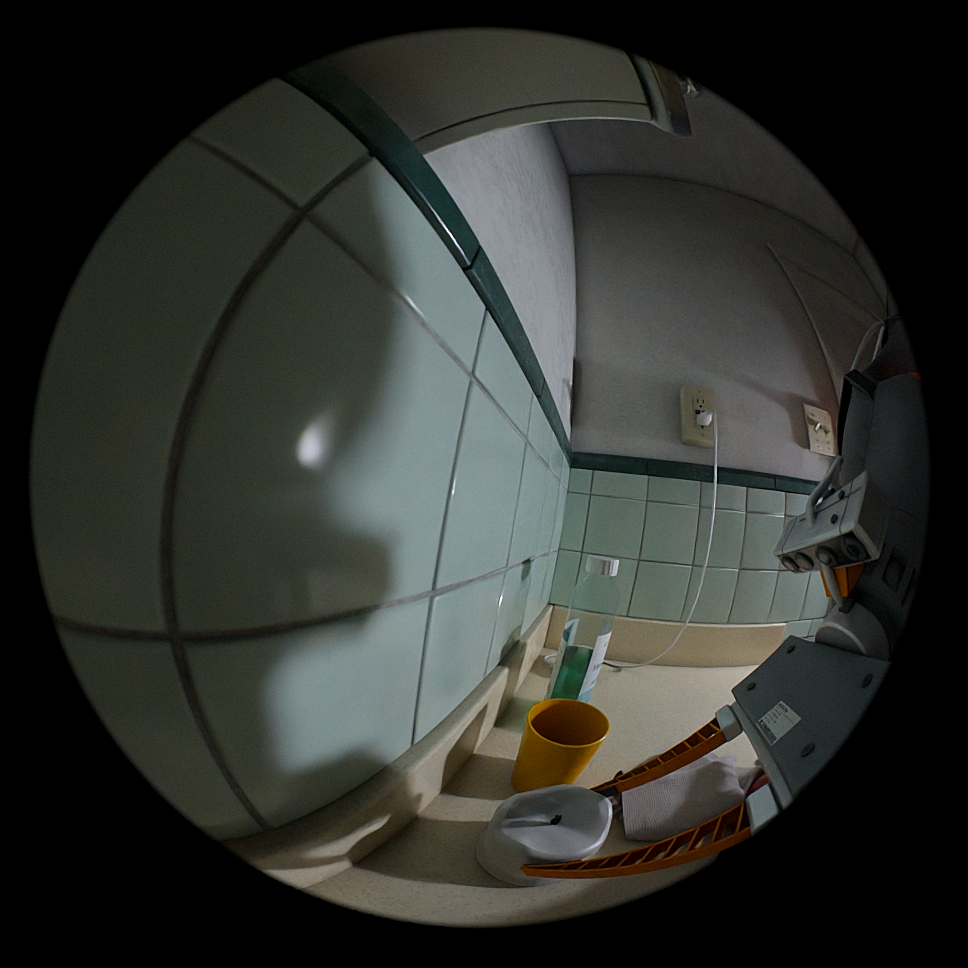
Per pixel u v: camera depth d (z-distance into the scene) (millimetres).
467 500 150
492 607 207
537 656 429
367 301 72
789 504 326
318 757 55
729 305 433
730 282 430
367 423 82
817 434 299
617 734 207
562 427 378
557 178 454
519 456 226
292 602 60
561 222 448
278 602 56
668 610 408
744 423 405
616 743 191
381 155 50
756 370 397
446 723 145
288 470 59
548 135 408
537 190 270
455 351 123
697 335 470
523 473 240
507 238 187
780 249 302
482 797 124
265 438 52
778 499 342
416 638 116
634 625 420
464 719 154
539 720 182
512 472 214
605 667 393
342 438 74
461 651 162
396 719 101
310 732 56
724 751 111
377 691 90
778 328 362
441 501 127
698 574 398
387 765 91
